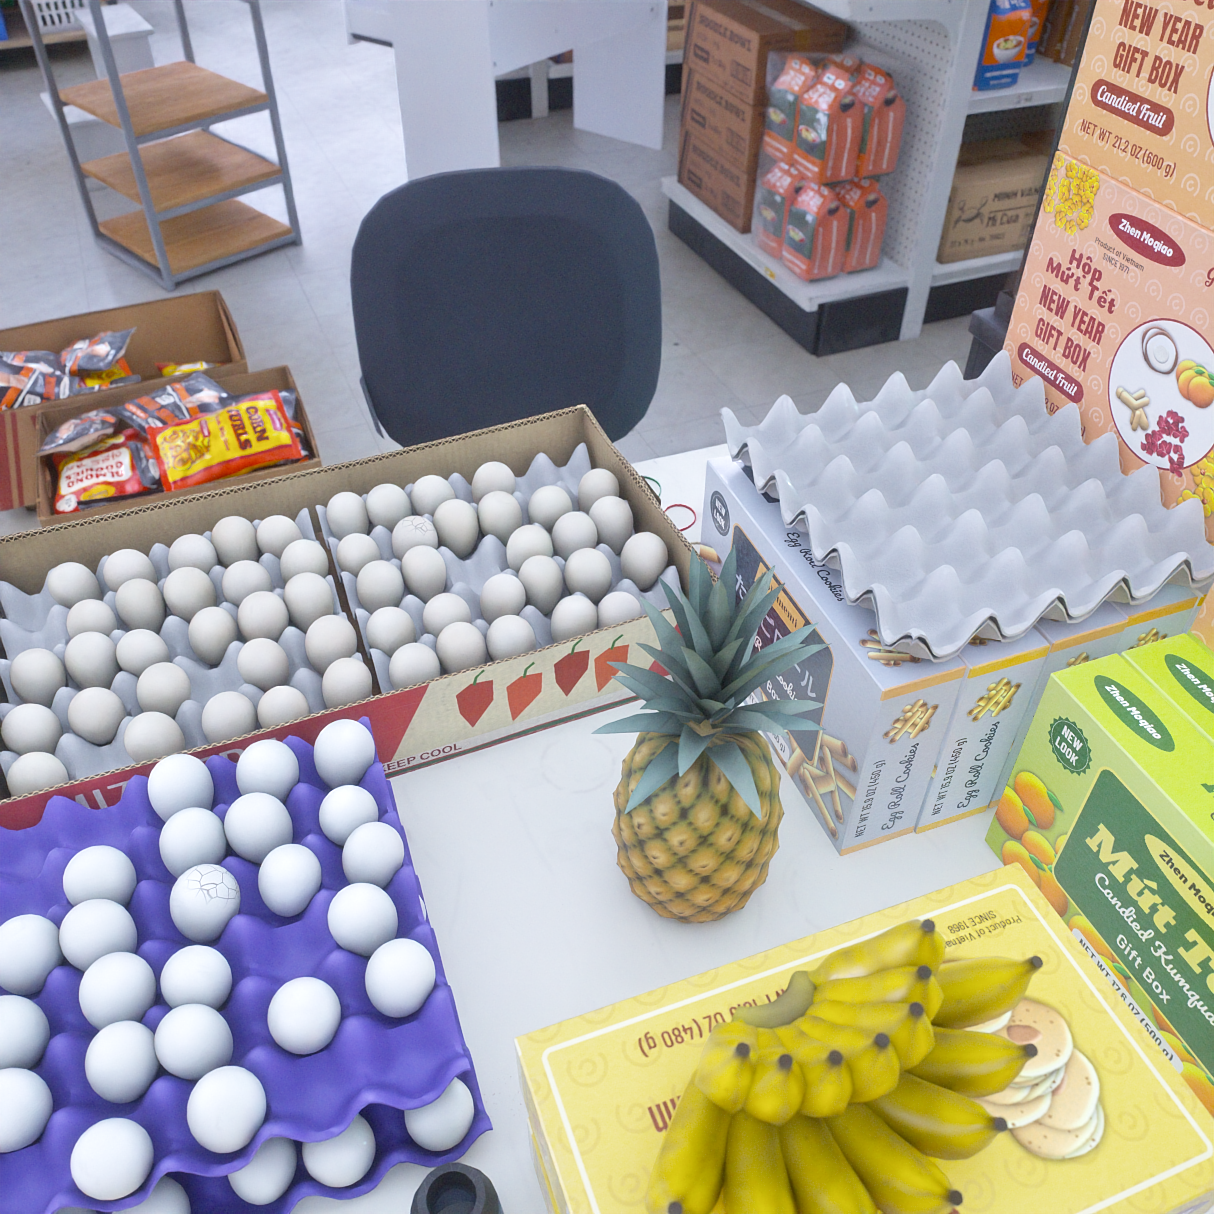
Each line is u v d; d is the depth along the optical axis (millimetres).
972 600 800
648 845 771
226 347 2755
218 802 828
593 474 1133
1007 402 994
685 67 3200
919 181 2826
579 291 1446
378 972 680
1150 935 736
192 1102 620
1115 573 775
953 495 881
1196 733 730
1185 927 702
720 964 822
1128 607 824
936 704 795
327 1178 662
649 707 691
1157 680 767
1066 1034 593
